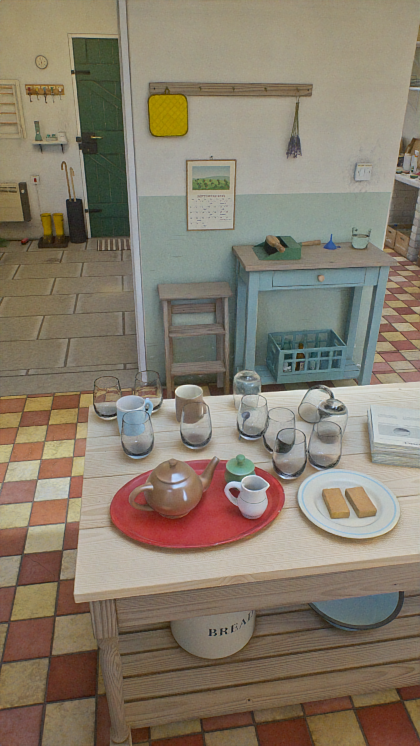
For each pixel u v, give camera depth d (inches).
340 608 70.02
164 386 132.90
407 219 248.59
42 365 141.70
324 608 69.99
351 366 131.24
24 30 210.03
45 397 127.73
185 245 117.63
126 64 100.05
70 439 113.41
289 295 127.00
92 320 167.86
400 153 259.98
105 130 231.58
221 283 121.47
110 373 138.36
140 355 128.41
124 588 43.37
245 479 49.92
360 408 67.23
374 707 65.80
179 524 49.45
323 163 113.96
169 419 64.59
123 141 233.88
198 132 107.39
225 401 68.30
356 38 103.86
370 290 129.64
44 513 94.09
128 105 103.26
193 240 117.38
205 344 129.65
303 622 68.23
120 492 52.14
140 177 109.68
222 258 120.28
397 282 202.32
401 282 202.35
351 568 46.39
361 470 56.64
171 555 46.33
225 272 121.92
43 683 67.91
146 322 124.67
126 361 144.25
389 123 112.19
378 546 47.49
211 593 46.34
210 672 62.38
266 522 48.86
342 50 104.46
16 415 120.89
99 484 54.23
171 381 127.85
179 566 45.30
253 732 63.13
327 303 129.51
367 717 64.76
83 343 153.54
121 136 232.83
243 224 117.42
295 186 115.32
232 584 46.21
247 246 118.85
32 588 80.41
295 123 109.38
